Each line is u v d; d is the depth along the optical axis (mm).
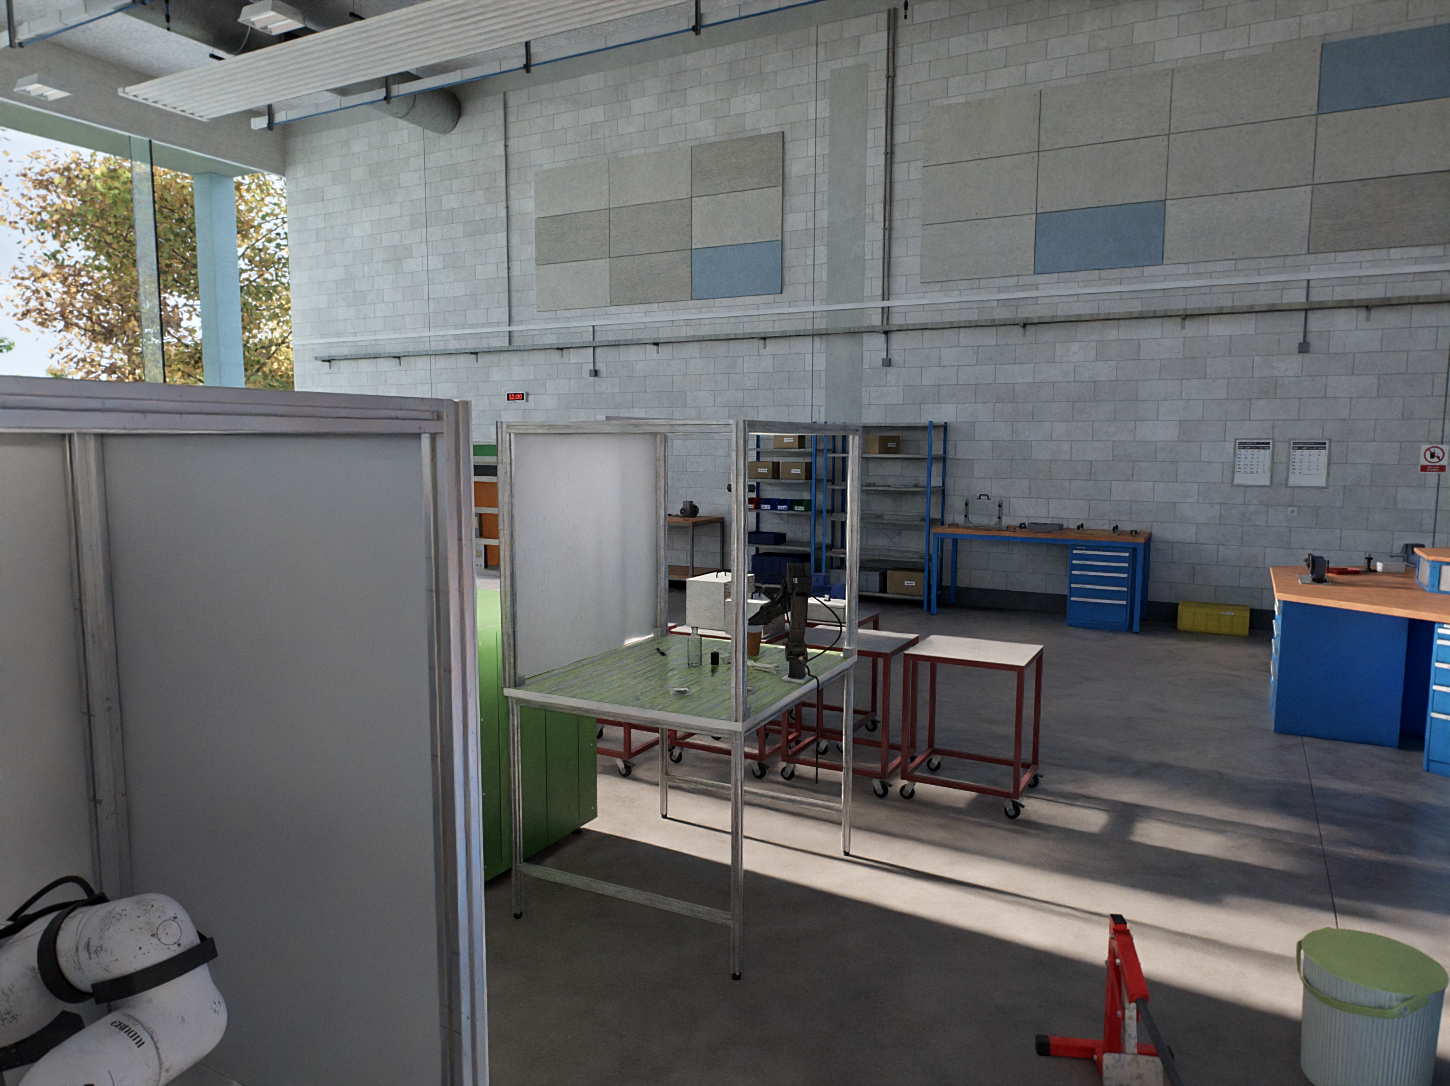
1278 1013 3035
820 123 10861
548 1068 2755
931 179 10304
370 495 1248
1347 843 4327
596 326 12552
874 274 10734
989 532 9615
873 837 4372
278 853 1412
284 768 1387
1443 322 8382
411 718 1252
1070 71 9592
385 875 1305
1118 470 9737
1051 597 10167
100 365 48309
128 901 892
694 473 12070
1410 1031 2529
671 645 4255
